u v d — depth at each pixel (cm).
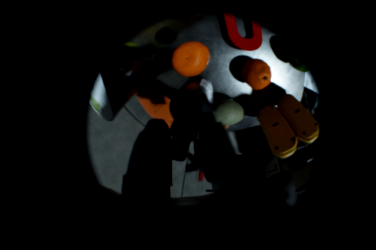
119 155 10.8
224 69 11.6
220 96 16.5
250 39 5.2
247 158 293.4
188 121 6.8
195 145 46.9
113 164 8.5
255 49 6.4
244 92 14.8
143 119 20.1
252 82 9.5
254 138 174.2
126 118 14.5
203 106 8.0
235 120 14.4
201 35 6.6
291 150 7.7
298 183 51.1
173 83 14.3
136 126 17.4
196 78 10.9
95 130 5.2
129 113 15.5
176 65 7.7
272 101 14.8
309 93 31.6
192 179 35.1
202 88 8.6
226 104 13.3
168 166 5.3
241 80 12.8
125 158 12.2
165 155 5.2
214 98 17.0
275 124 12.1
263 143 192.2
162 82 13.9
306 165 56.0
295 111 8.6
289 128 9.1
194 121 7.3
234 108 13.3
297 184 51.7
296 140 7.4
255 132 155.7
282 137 9.9
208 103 8.2
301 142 7.0
